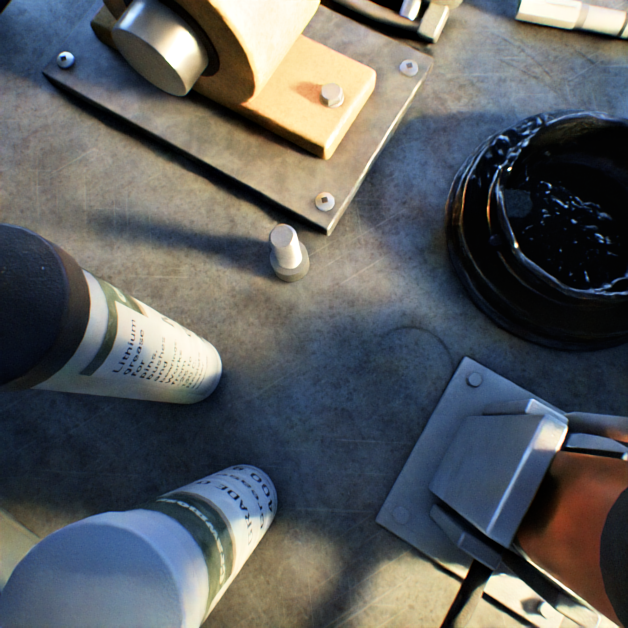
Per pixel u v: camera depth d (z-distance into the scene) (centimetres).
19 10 48.6
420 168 43.0
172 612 14.9
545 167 41.7
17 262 17.5
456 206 41.0
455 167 42.8
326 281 41.2
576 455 24.7
